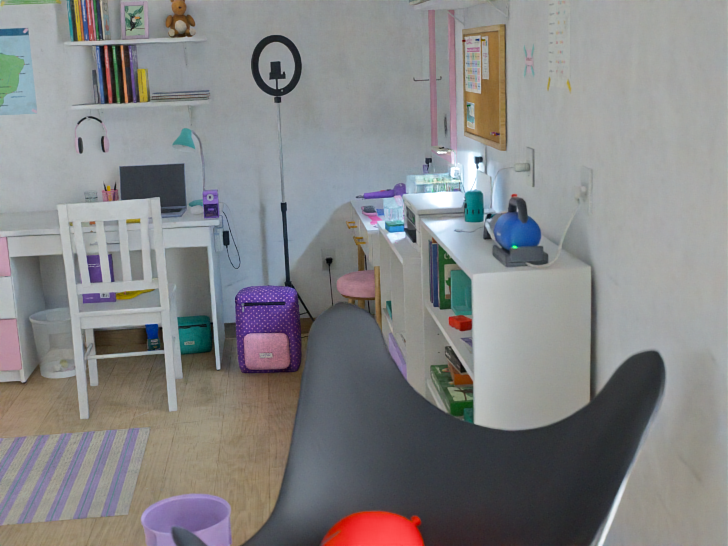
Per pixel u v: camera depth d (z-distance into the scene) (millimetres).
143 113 5082
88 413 4242
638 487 2312
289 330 4687
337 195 5263
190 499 2820
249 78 5094
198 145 5142
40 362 4813
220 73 5076
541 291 2504
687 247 1956
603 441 1921
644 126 2144
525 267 2529
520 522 2047
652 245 2139
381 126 5208
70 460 3782
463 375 3157
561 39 2705
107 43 4772
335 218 5288
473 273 2485
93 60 5005
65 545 3127
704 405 1920
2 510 3379
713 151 1816
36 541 3161
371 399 2300
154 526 2765
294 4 5038
